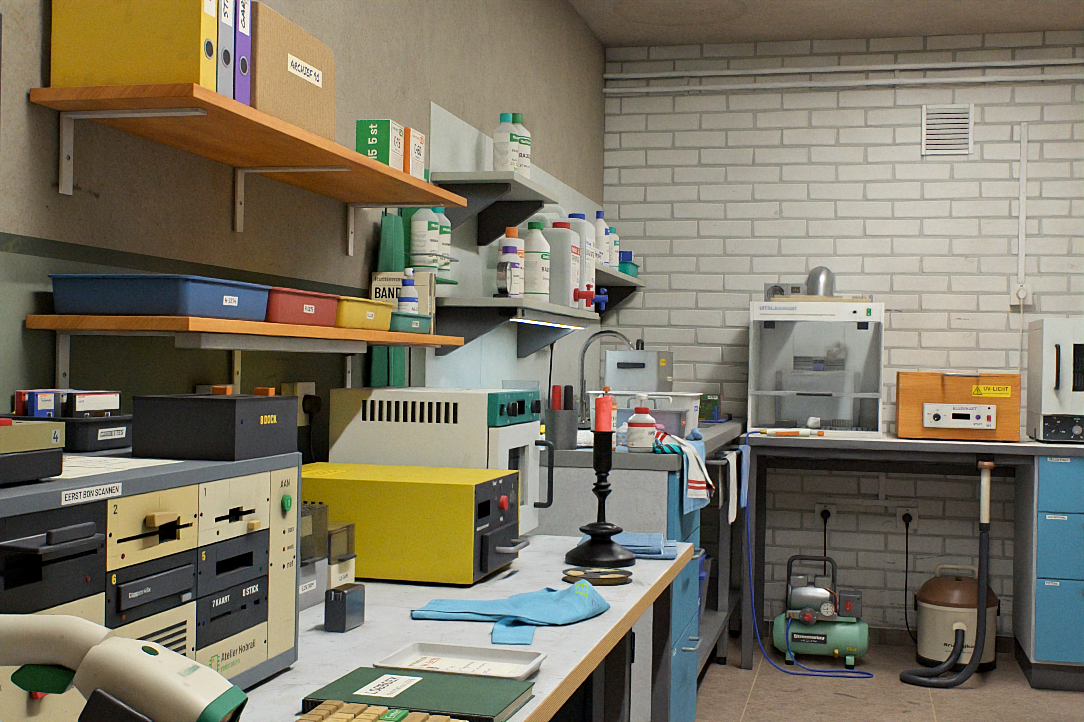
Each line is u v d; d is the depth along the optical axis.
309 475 2.215
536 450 2.751
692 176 5.481
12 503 1.026
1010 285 5.148
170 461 1.376
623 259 5.372
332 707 1.287
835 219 5.345
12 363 1.715
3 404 1.698
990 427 4.664
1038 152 5.159
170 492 1.264
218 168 2.251
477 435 2.468
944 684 4.575
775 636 4.933
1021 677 4.772
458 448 2.477
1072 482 4.521
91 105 1.747
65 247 1.823
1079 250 5.120
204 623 1.334
